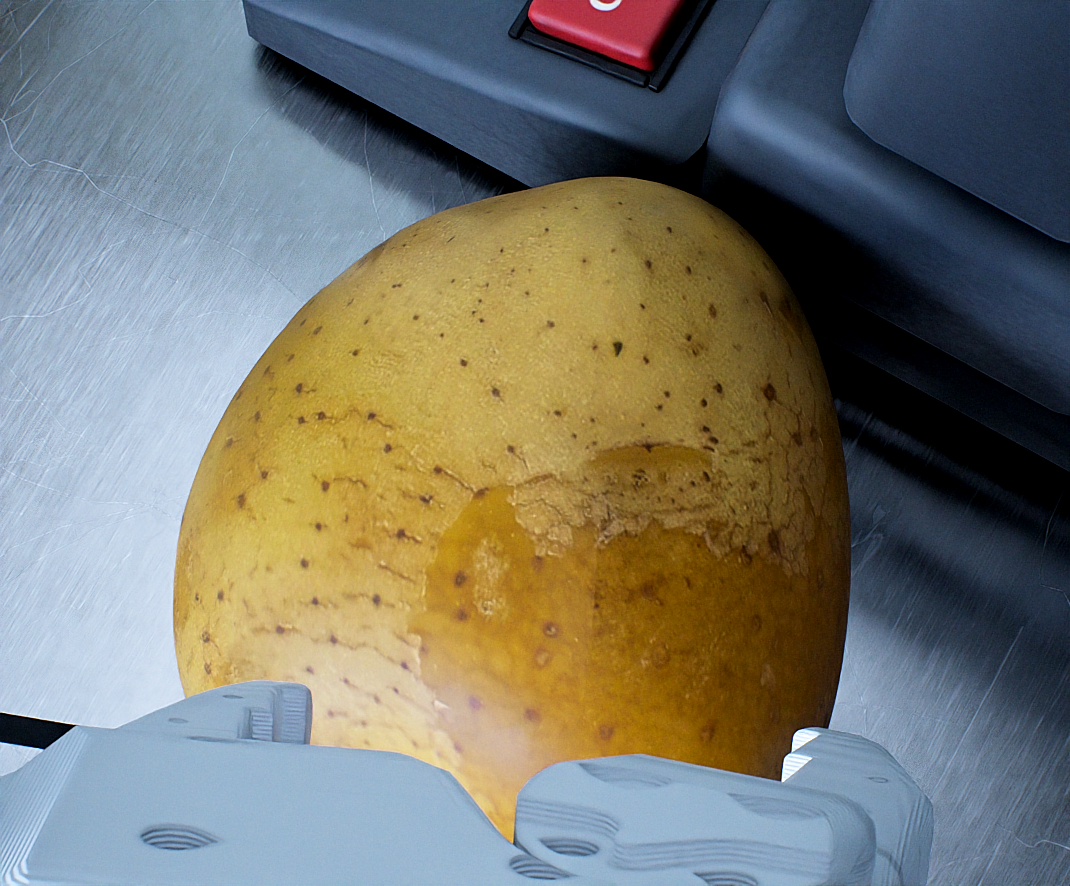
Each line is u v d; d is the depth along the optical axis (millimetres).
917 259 292
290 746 172
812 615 282
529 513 272
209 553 289
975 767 328
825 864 158
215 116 346
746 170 295
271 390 292
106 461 334
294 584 279
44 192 343
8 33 348
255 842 152
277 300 340
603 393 278
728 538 276
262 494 284
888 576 333
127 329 338
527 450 275
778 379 288
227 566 286
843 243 299
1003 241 282
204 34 349
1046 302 284
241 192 343
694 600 271
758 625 275
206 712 223
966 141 258
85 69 347
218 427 302
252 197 343
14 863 148
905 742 328
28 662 327
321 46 330
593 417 277
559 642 267
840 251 302
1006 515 336
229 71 347
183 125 345
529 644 268
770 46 287
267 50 348
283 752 167
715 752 270
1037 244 282
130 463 334
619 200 292
